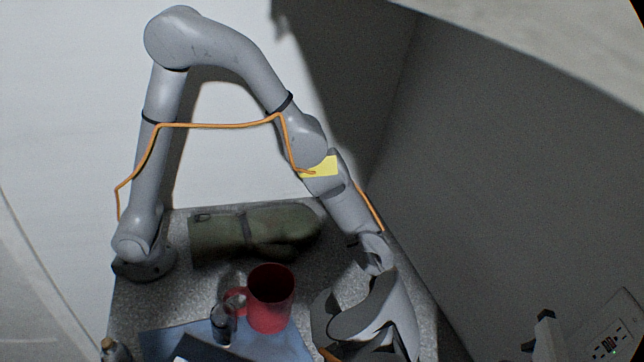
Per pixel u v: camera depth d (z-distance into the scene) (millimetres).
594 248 336
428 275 653
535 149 408
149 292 560
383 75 686
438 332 574
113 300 534
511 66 431
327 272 655
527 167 422
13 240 641
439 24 564
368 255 621
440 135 591
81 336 923
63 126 550
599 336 318
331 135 746
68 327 879
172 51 347
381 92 712
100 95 540
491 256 493
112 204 686
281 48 588
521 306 439
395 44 649
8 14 407
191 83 579
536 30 93
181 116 613
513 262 452
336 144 767
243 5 523
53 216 657
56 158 582
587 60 79
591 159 335
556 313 384
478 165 509
